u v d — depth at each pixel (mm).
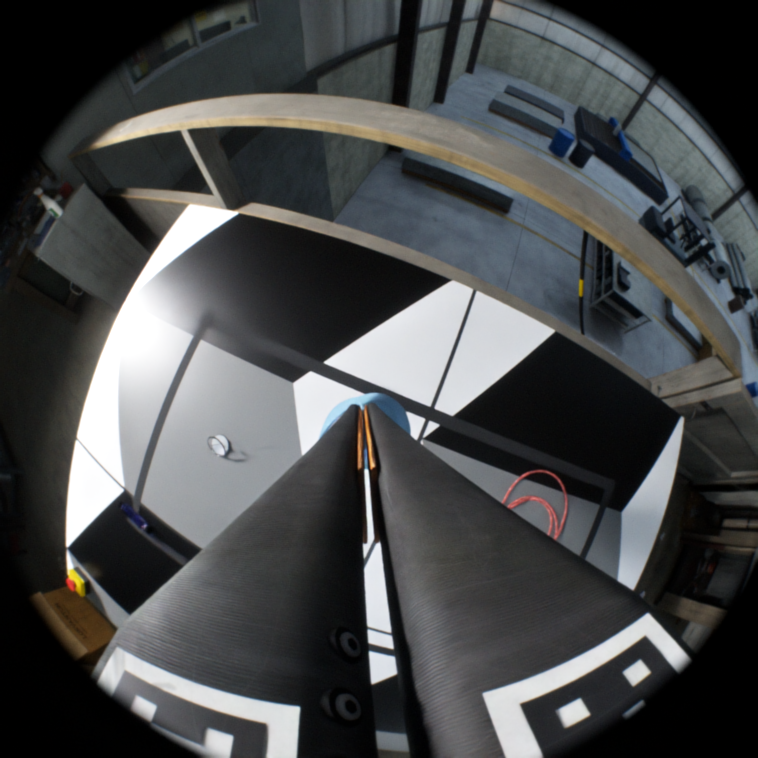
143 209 1194
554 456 581
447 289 641
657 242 489
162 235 1506
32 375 1362
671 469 582
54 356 1413
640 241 480
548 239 5475
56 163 525
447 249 5258
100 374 570
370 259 648
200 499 535
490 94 6899
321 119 500
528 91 7362
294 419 577
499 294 987
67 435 1313
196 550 511
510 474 572
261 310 616
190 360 589
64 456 1280
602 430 596
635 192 6371
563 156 6217
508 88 6664
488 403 597
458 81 7010
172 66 772
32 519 1091
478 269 5206
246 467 554
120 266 1297
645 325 5251
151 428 556
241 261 638
